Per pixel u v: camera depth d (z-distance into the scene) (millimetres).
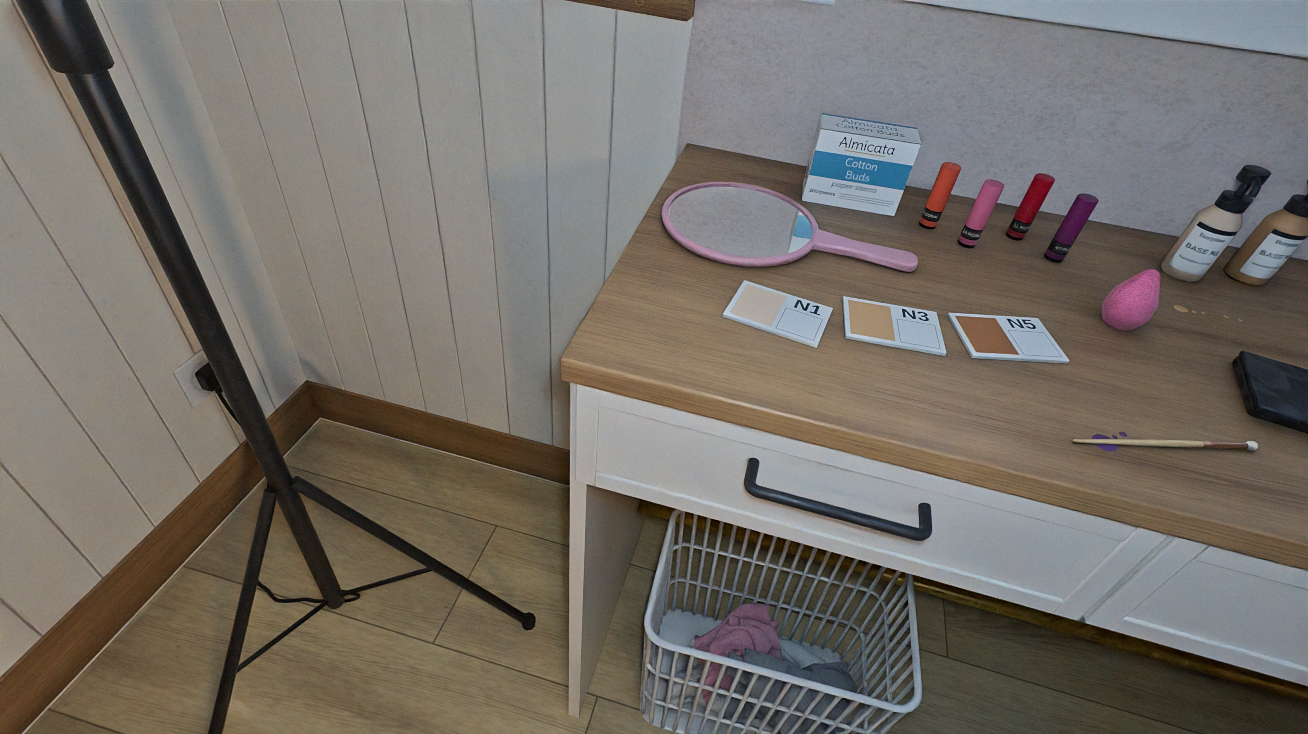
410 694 1060
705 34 766
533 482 1390
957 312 615
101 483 999
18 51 771
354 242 1111
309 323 1275
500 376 1229
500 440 1348
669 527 981
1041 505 494
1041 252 714
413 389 1321
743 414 505
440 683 1076
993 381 544
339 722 1022
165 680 1046
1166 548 490
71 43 479
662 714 1018
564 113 868
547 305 1087
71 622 1005
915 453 485
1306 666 534
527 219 989
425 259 1093
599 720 1055
